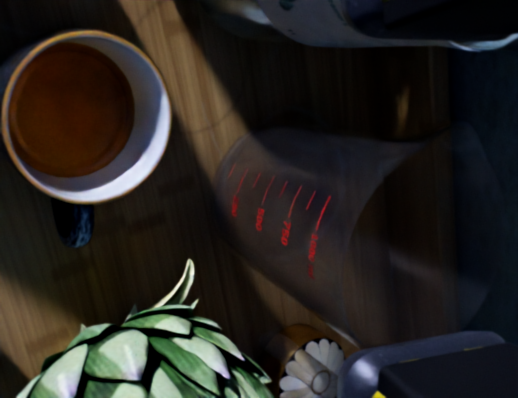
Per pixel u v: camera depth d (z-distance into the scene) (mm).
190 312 286
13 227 303
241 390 253
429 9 62
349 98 392
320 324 423
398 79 382
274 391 389
